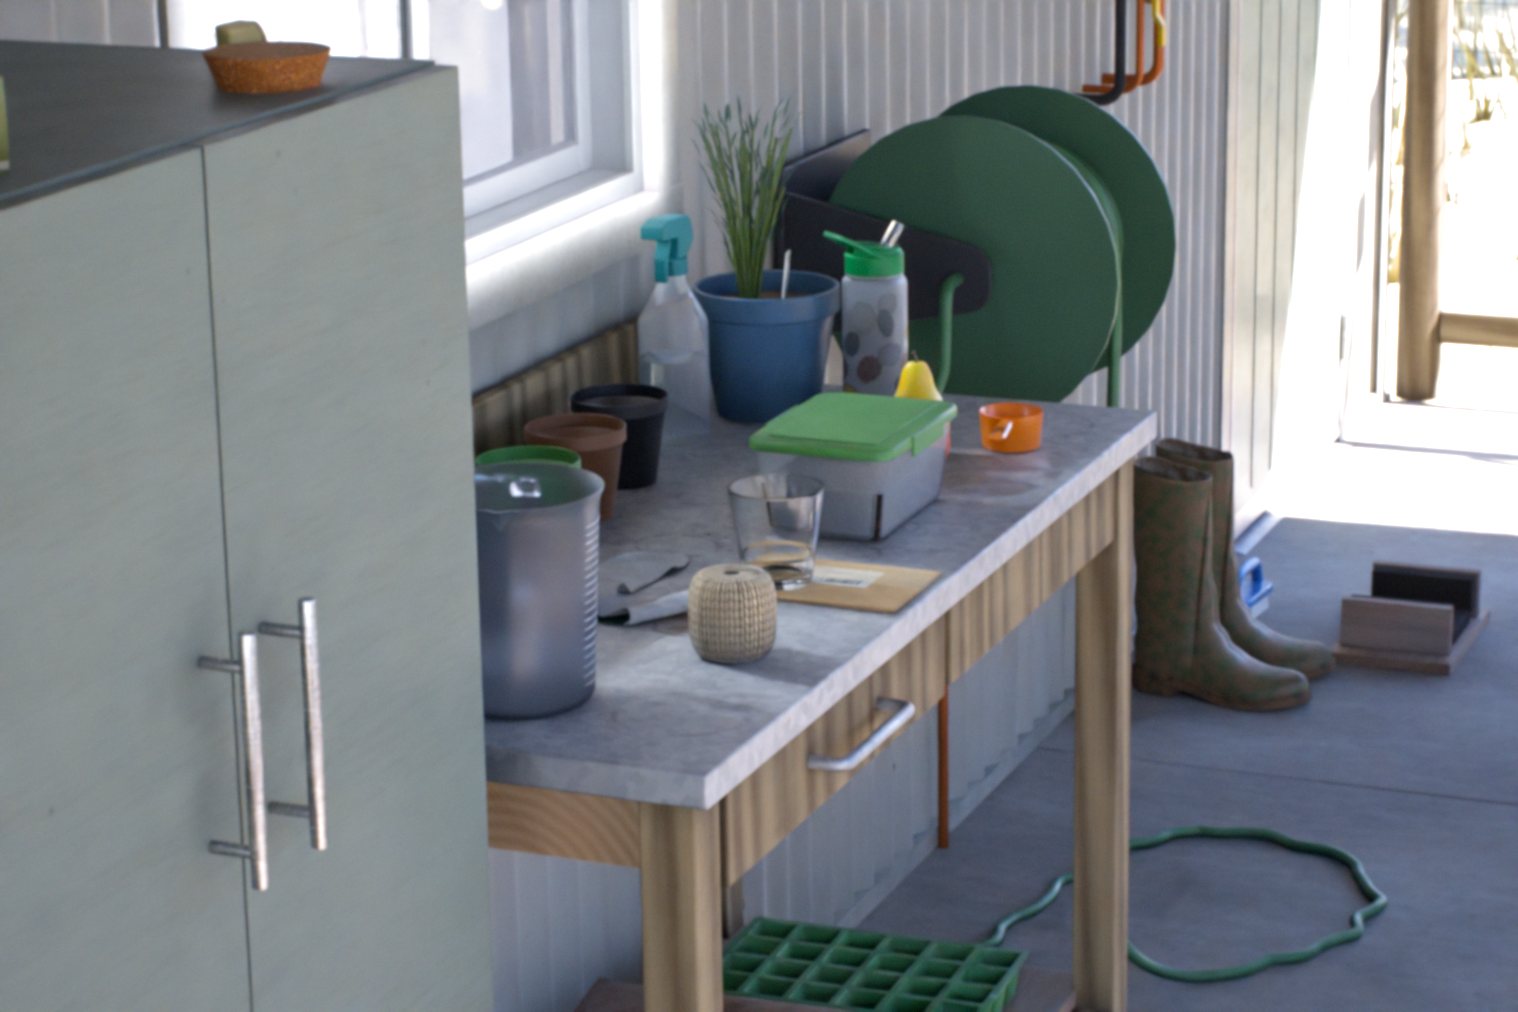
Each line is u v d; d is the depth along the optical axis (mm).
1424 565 6050
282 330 2409
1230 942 4744
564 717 2951
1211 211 6193
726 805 2911
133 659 2271
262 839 2361
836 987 3943
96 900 2256
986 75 5059
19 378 2126
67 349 2171
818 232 4310
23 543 2145
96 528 2218
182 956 2359
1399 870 4982
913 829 5057
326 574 2495
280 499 2427
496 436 3617
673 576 3335
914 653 3302
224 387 2346
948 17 4895
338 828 2544
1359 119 7160
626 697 2998
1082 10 5404
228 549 2368
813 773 3086
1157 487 5632
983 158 4232
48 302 2147
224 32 2613
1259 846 5080
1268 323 6624
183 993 2365
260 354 2385
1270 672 5659
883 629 3168
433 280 2605
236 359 2357
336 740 2530
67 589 2194
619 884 4107
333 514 2497
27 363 2132
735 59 4209
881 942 4063
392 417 2565
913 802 5046
